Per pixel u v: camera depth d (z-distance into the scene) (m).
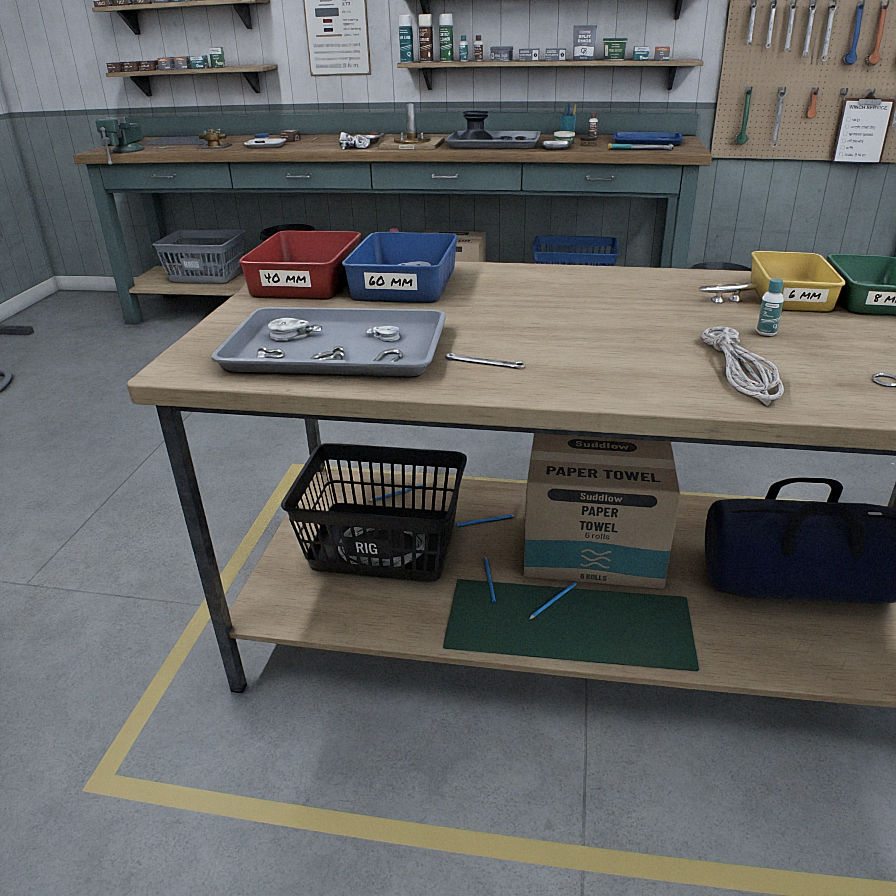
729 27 3.254
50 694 1.793
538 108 3.584
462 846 1.446
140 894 1.369
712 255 3.803
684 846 1.432
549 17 3.373
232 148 3.475
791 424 1.159
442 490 1.993
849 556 1.609
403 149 3.296
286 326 1.476
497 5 3.383
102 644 1.939
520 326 1.532
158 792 1.558
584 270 1.847
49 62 3.843
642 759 1.607
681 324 1.524
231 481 2.612
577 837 1.456
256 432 2.913
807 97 3.342
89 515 2.450
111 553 2.272
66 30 3.744
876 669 1.551
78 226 4.311
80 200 4.224
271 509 2.458
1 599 2.096
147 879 1.394
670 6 3.269
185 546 2.297
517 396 1.258
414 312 1.528
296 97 3.741
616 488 1.665
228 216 4.130
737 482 2.533
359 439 2.847
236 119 3.822
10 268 4.133
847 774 1.554
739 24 3.241
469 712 1.730
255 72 3.676
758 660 1.586
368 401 1.266
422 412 1.260
